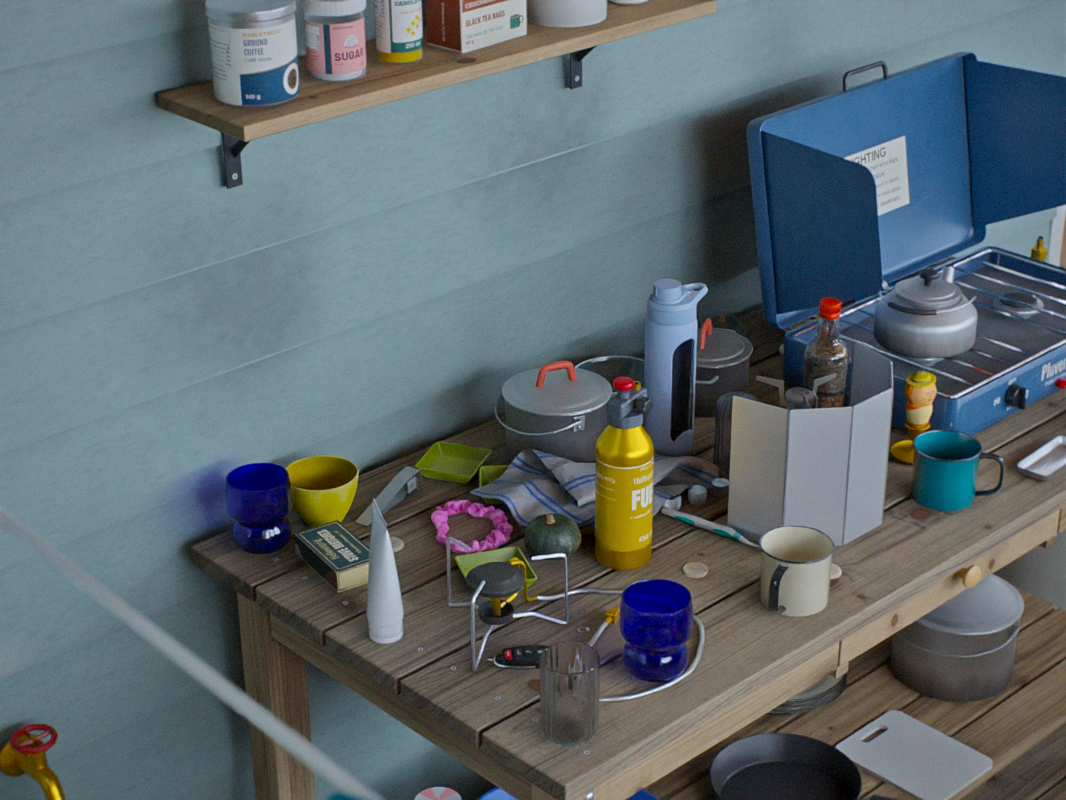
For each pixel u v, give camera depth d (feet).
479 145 8.954
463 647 7.711
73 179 7.507
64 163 7.465
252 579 8.150
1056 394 9.661
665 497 8.586
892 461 9.041
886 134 10.146
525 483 8.655
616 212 9.746
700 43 9.807
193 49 7.740
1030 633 11.096
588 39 8.352
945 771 9.913
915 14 10.953
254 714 1.827
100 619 8.308
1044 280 10.543
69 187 7.562
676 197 10.023
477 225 9.128
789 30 10.249
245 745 9.155
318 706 9.414
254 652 8.557
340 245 8.601
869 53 10.751
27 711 8.224
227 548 8.382
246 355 8.387
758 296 10.819
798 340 9.631
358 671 7.996
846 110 9.897
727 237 10.447
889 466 8.997
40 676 8.229
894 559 8.247
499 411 9.650
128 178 7.732
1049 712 10.404
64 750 8.398
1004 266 10.710
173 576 8.519
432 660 7.609
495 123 8.991
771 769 9.964
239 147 7.908
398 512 8.652
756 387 9.764
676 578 8.126
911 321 9.362
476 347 9.373
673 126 9.887
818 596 7.832
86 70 7.439
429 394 9.234
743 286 10.712
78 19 7.310
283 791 8.827
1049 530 9.113
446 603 7.967
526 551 8.336
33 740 8.032
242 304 8.312
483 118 8.934
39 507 7.917
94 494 8.083
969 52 10.364
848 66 10.735
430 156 8.769
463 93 8.818
